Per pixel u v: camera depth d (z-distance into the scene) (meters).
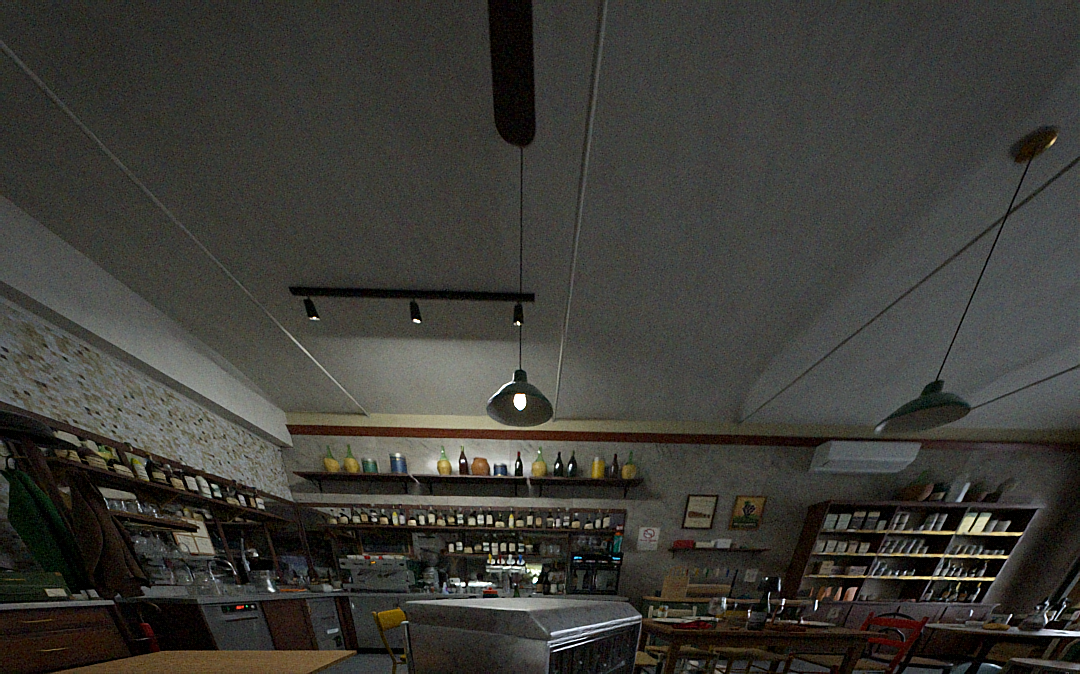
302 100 1.238
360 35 1.088
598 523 3.666
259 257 1.844
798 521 3.787
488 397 3.100
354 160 1.412
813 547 3.661
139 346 2.117
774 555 3.944
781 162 1.392
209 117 1.288
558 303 2.110
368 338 2.443
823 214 1.582
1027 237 1.668
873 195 1.503
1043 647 3.748
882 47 1.093
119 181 1.502
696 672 3.291
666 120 1.273
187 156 1.409
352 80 1.186
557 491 3.651
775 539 3.868
